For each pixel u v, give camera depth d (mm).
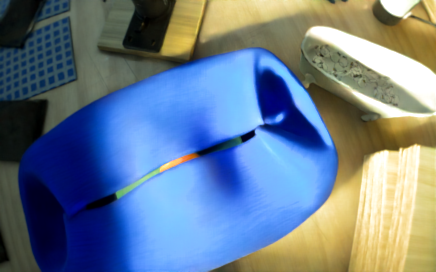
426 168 268
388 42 445
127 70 440
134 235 291
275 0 469
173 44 432
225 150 317
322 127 291
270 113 352
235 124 333
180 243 263
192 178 276
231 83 324
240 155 323
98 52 451
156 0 391
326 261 361
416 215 256
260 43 447
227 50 445
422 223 254
